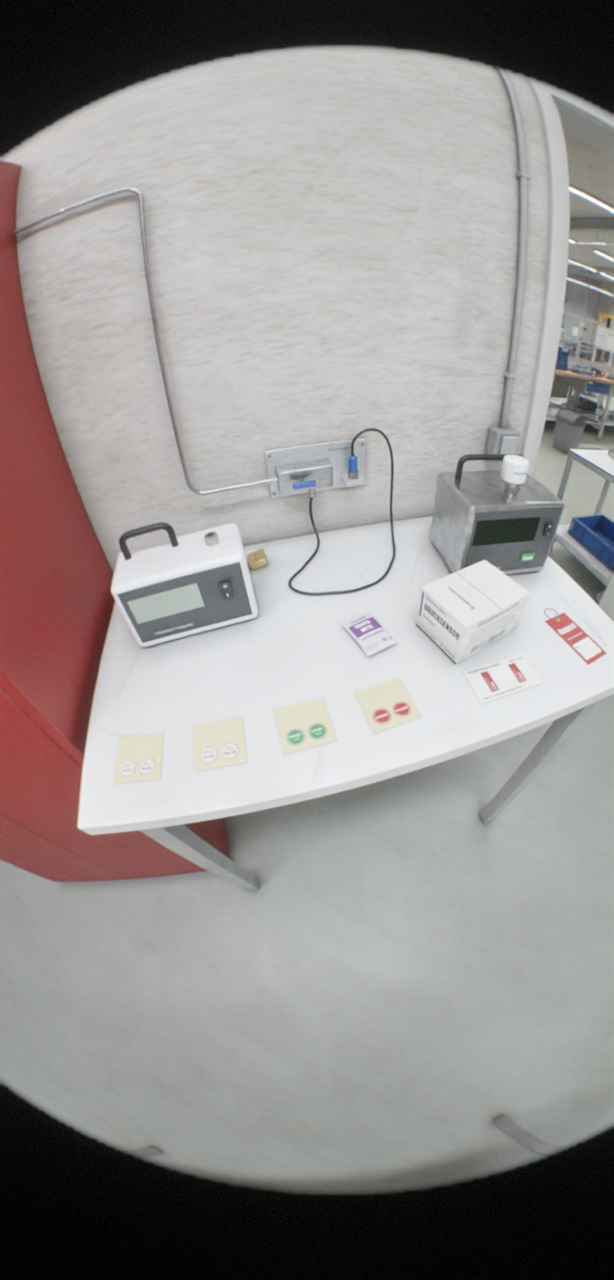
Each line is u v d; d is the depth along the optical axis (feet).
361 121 0.870
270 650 1.915
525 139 0.903
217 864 2.368
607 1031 1.801
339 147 1.007
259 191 1.146
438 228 1.444
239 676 1.800
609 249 15.880
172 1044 2.056
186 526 2.404
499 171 1.142
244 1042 2.187
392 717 1.615
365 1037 2.264
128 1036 2.016
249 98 0.625
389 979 2.707
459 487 2.055
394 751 1.501
